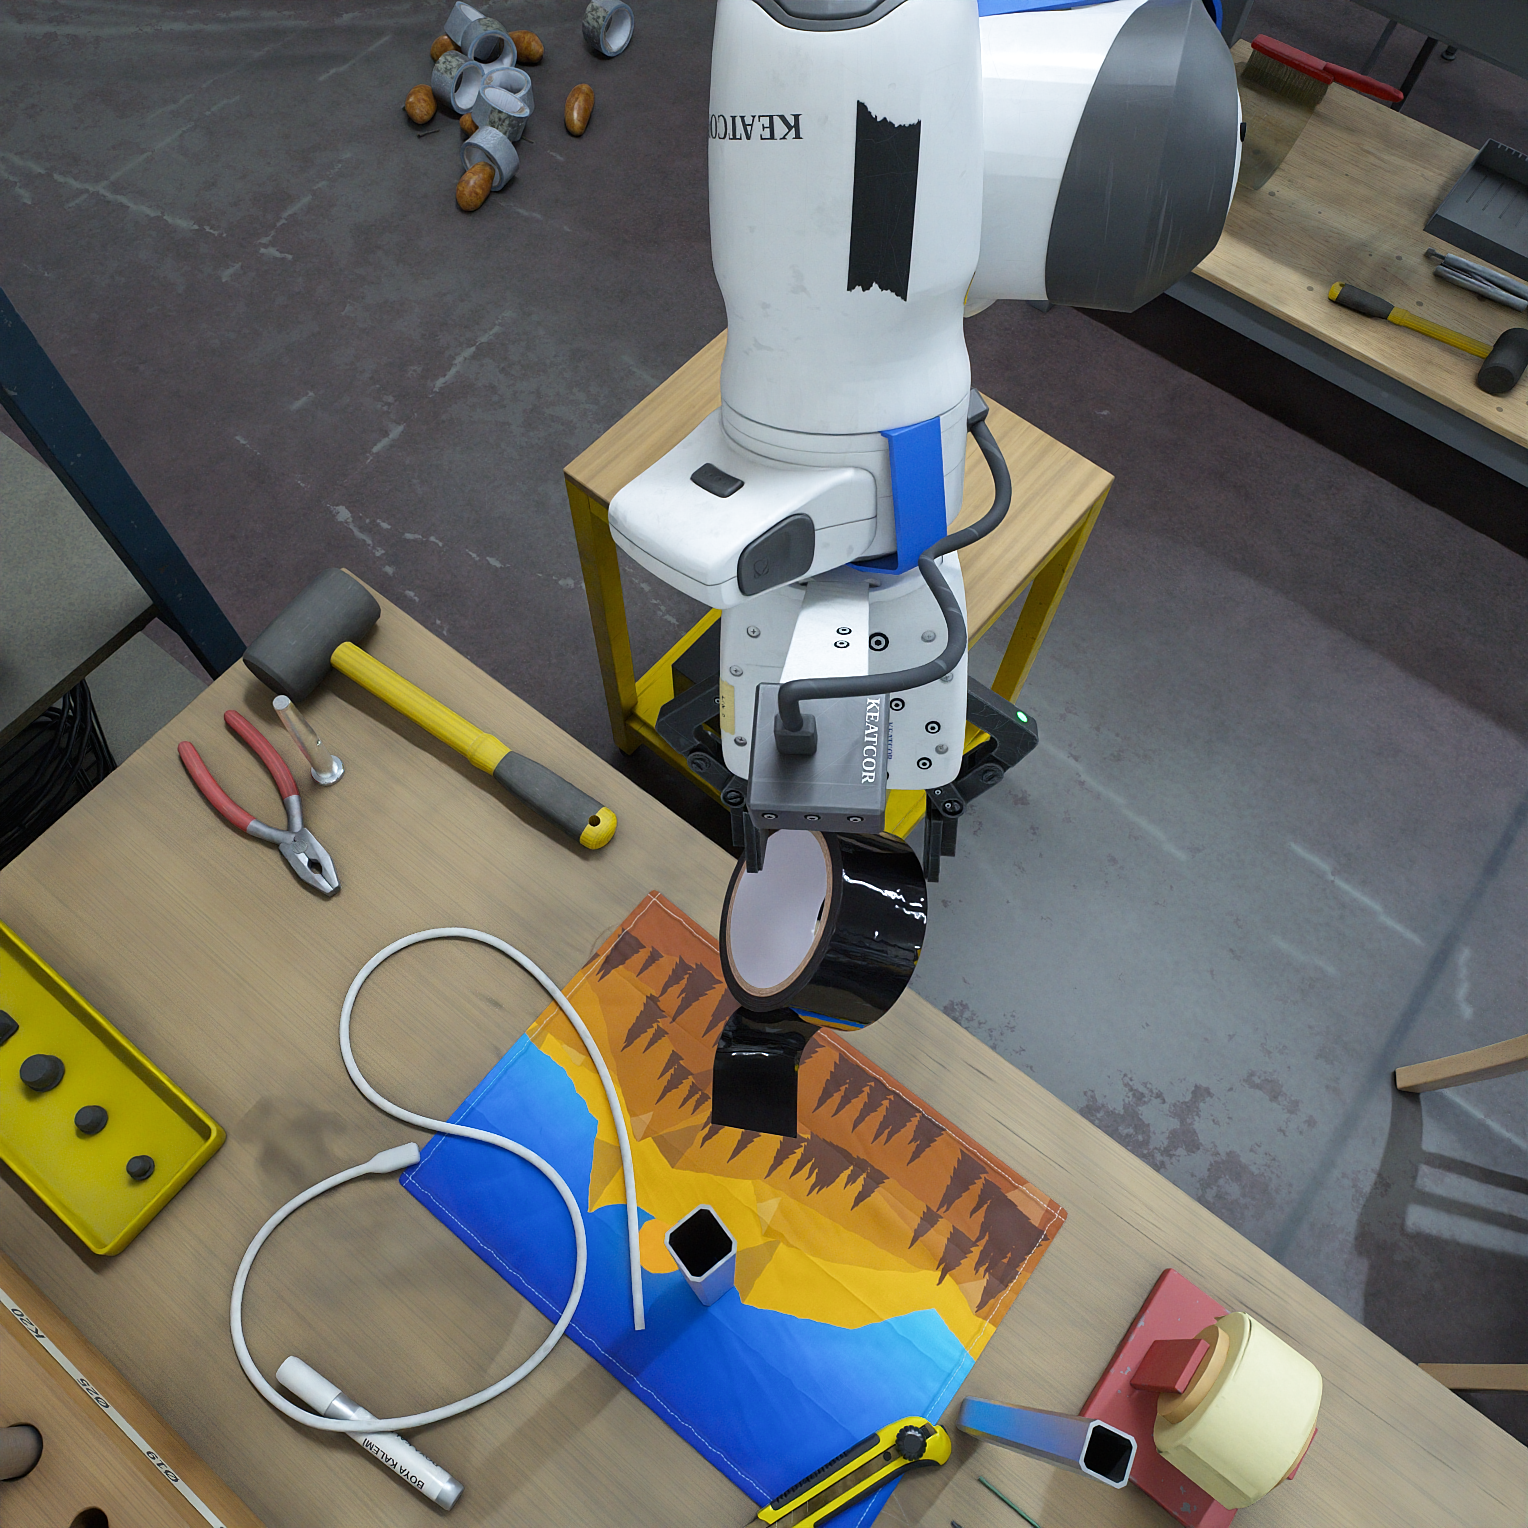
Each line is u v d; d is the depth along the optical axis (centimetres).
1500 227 209.8
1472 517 214.4
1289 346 206.1
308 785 94.7
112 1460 67.4
